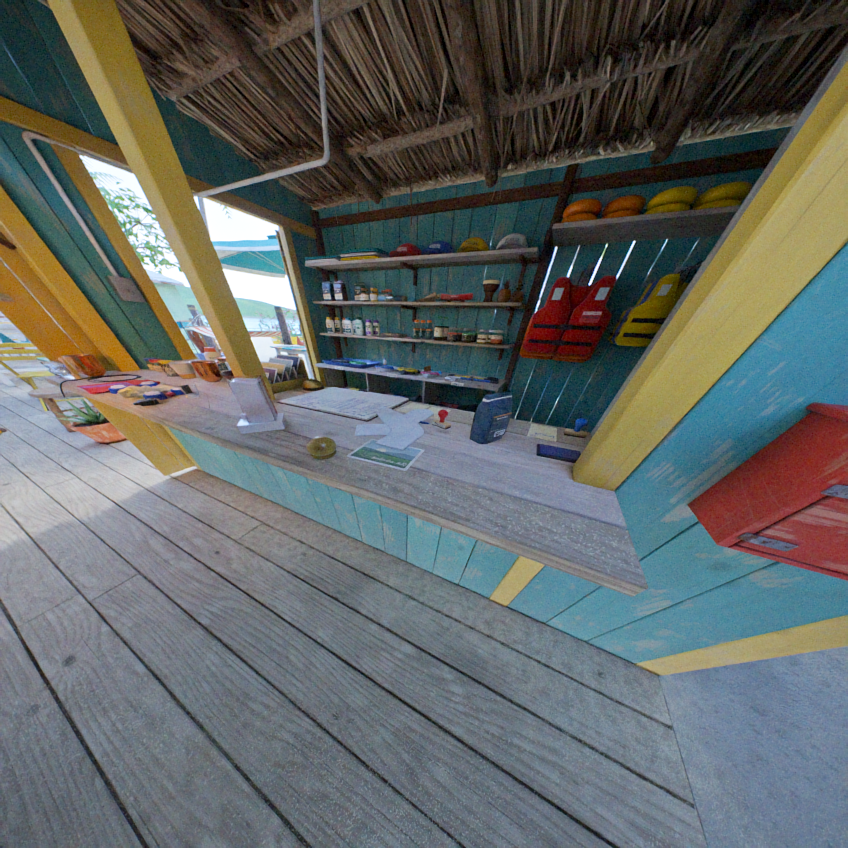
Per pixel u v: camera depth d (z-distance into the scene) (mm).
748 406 304
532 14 749
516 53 840
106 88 404
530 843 505
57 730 615
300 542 1168
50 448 1851
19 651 753
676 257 1159
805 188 207
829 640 444
